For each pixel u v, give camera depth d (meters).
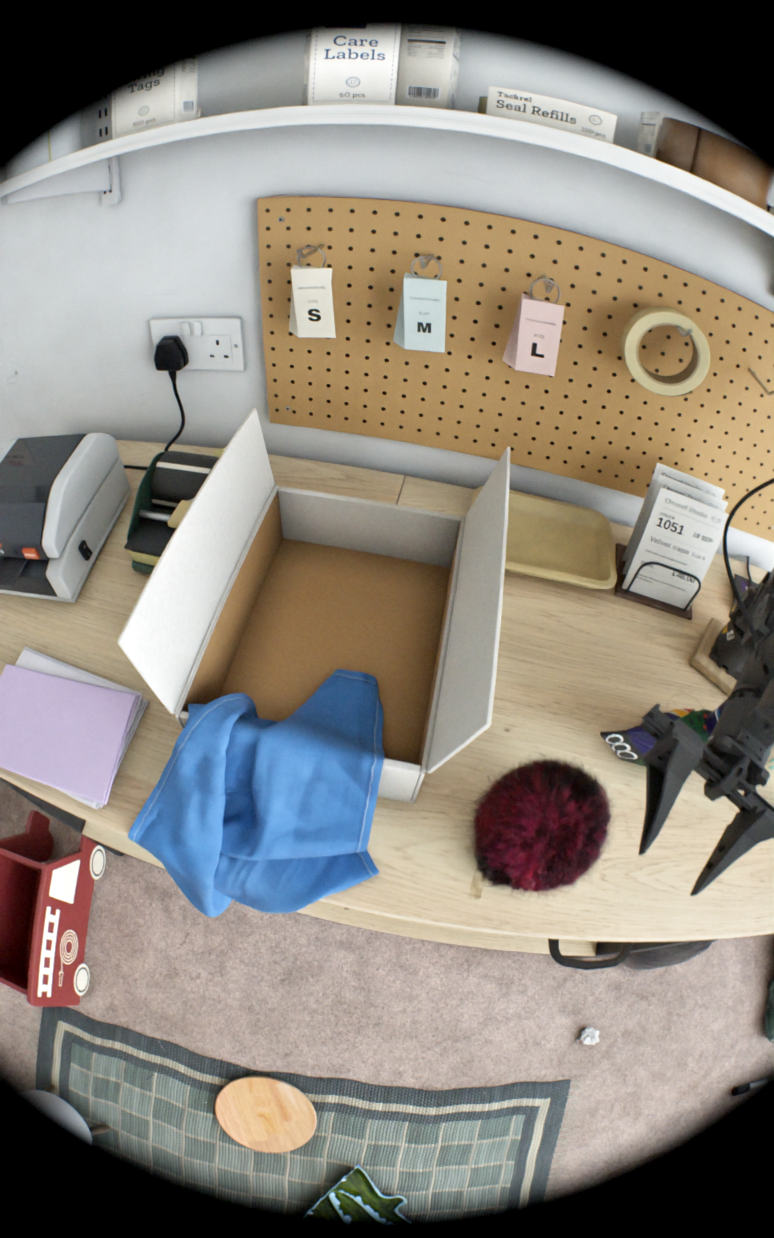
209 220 0.499
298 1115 0.851
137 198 0.466
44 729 0.491
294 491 0.618
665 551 0.622
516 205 0.437
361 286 0.543
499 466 0.527
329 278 0.501
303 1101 0.878
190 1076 0.893
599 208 0.411
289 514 0.647
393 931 0.962
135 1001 0.997
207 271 0.562
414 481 0.765
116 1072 0.855
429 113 0.230
